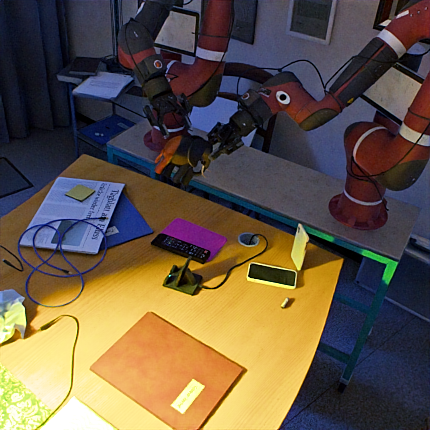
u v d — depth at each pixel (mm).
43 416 1167
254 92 1441
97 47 3307
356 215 1750
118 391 1232
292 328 1424
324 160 2606
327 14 2234
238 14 2518
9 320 1345
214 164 2005
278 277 1567
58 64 3383
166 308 1449
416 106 1331
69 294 1465
